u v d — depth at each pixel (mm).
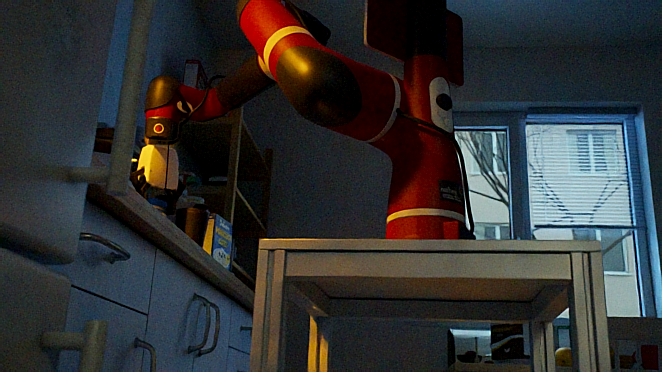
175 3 3094
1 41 576
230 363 2043
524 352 2620
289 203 3531
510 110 3693
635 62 3594
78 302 1052
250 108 3724
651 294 3332
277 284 937
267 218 3468
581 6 3300
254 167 3428
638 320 2179
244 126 2928
